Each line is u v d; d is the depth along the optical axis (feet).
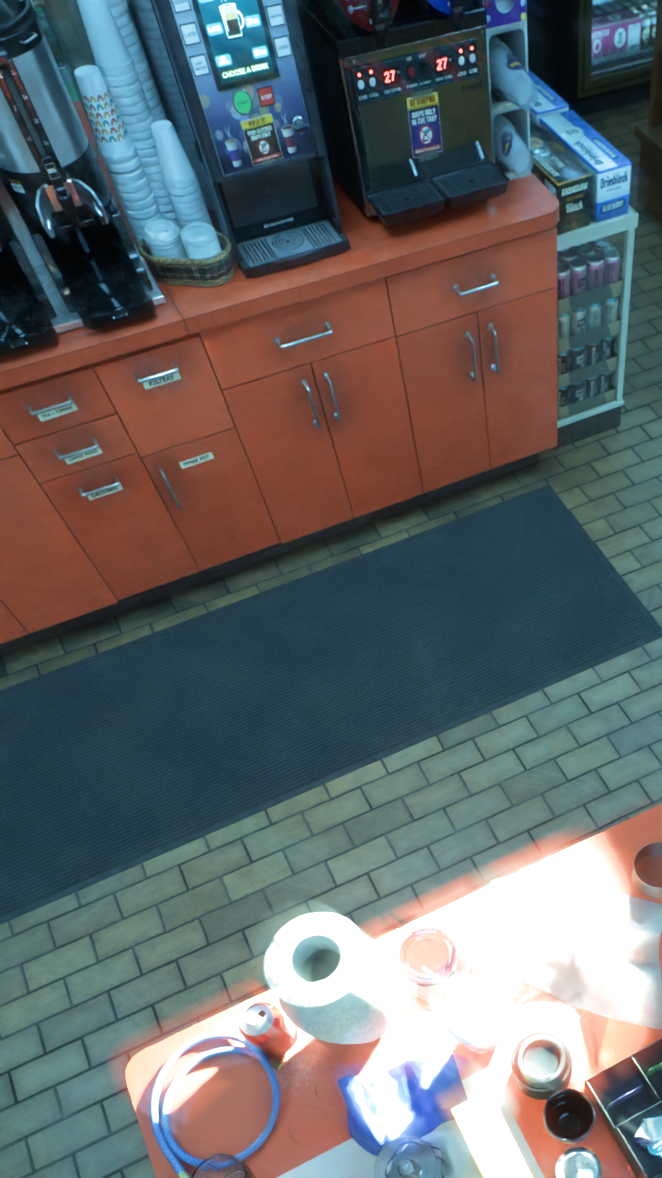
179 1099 4.153
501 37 7.412
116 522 8.192
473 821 8.158
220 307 7.054
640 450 10.552
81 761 8.413
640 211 12.981
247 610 9.314
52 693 8.786
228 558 9.134
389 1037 4.301
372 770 8.410
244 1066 4.229
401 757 8.482
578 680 8.933
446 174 7.534
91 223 6.512
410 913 7.721
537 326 8.667
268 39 6.113
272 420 8.118
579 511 10.063
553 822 8.160
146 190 6.958
